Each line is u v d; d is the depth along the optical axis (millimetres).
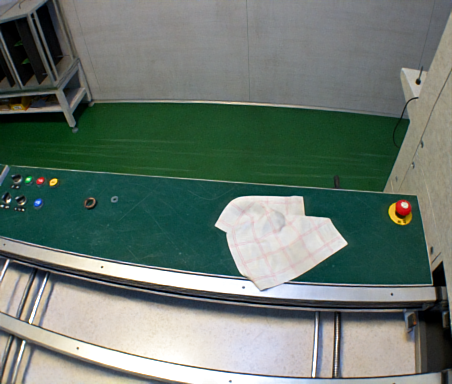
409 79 869
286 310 721
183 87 2410
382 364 613
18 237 743
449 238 582
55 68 2033
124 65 2318
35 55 1952
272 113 2353
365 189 1891
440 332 659
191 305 744
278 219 714
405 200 707
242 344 679
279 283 645
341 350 648
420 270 627
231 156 2118
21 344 675
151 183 826
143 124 2371
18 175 850
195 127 2309
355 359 631
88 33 2132
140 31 2094
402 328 658
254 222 733
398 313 683
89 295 765
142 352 675
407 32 1787
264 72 2222
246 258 682
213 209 767
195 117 2376
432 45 1802
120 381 631
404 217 710
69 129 2415
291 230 709
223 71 2263
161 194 803
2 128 2535
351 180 1940
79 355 564
